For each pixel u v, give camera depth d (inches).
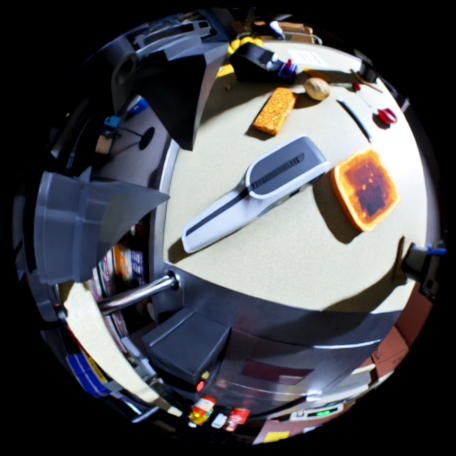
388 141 3.39
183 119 2.38
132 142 75.51
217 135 8.75
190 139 3.09
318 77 4.75
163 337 6.41
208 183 9.08
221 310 8.98
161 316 11.22
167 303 11.38
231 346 8.77
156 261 10.46
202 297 9.59
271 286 7.59
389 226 4.31
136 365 51.55
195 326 8.27
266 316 7.68
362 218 4.75
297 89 6.02
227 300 8.76
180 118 2.36
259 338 7.86
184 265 10.12
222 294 8.90
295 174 4.69
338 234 6.02
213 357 6.44
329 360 5.23
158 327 7.06
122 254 40.63
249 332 8.15
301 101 6.11
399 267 3.41
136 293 7.00
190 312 9.78
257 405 7.40
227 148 8.47
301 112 6.28
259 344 7.83
